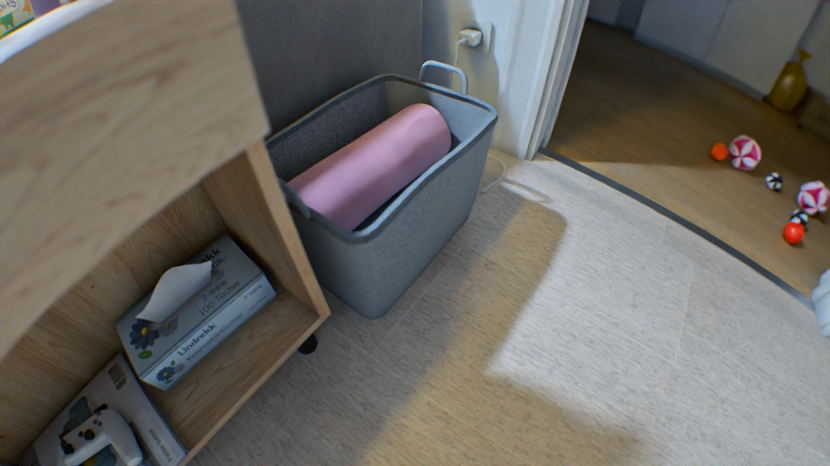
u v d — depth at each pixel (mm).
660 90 1269
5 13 192
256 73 460
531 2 588
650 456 436
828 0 893
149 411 369
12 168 102
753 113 1265
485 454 465
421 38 741
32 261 126
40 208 122
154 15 127
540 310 618
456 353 570
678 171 893
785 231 705
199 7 144
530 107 765
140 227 386
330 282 575
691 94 1289
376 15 589
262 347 454
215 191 410
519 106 786
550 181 841
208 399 403
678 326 580
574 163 886
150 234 404
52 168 120
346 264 446
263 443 470
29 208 116
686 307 606
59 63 101
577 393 517
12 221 110
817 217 790
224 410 395
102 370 396
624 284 648
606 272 667
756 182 887
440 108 633
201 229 478
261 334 466
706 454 420
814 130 1230
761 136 1112
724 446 422
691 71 1513
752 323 568
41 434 318
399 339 588
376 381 541
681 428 457
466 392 528
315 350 573
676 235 730
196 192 441
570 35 639
